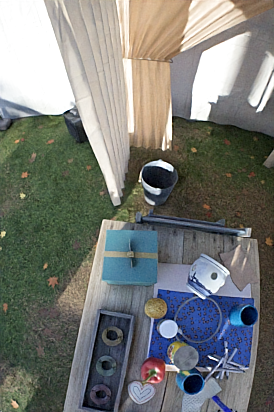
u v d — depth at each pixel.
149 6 0.707
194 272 0.577
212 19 0.688
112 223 0.775
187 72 1.549
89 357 0.557
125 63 1.112
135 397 0.506
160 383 0.525
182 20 0.750
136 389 0.518
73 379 0.553
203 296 0.559
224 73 1.431
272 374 0.984
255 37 0.991
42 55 1.565
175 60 1.466
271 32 0.883
